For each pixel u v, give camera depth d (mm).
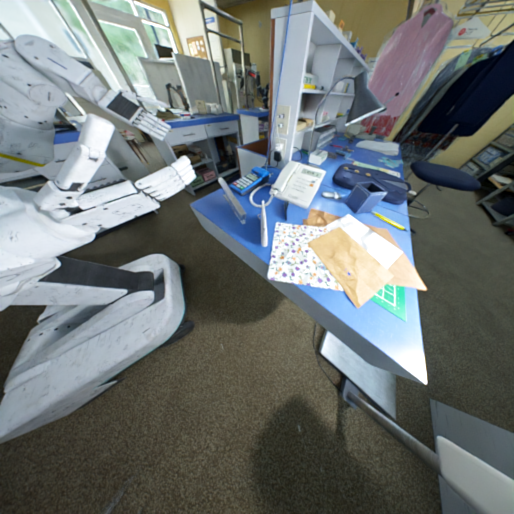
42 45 323
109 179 1138
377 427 640
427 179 1102
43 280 367
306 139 1006
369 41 2645
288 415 650
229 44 4202
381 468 569
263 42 3660
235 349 803
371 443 609
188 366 745
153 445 578
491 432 508
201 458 564
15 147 381
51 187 122
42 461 542
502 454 470
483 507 209
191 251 1255
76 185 129
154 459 557
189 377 717
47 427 595
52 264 179
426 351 843
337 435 619
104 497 502
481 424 535
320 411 663
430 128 1535
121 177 1192
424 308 1017
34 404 437
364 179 655
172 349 789
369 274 341
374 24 2505
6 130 361
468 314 1004
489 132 2449
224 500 509
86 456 554
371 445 606
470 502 222
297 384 720
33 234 142
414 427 645
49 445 566
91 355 520
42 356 493
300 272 340
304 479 545
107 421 613
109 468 540
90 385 509
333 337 810
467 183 1009
